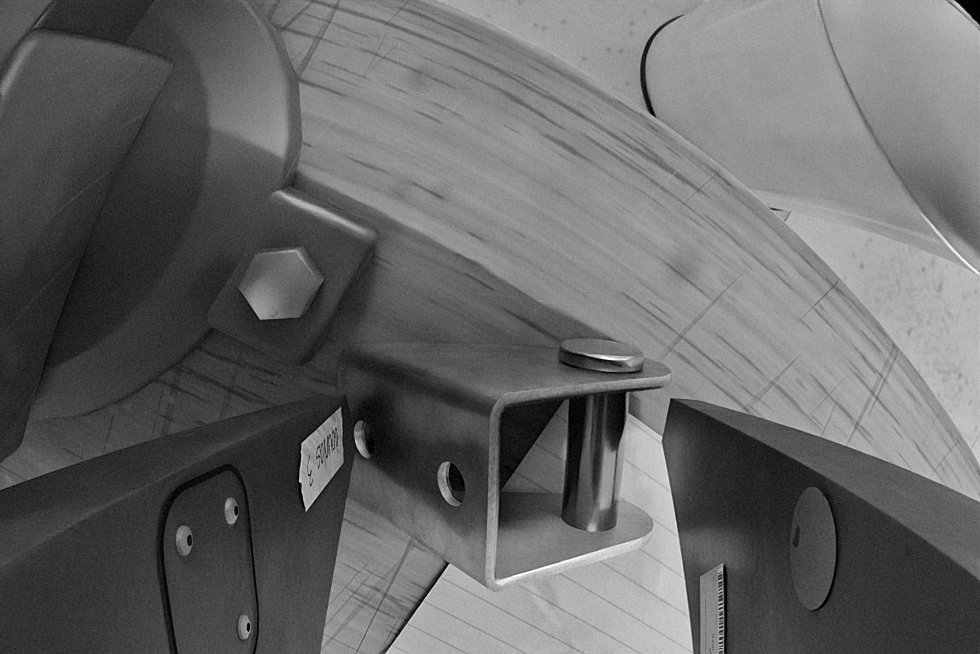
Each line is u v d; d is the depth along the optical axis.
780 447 0.061
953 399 0.828
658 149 0.090
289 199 0.095
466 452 0.095
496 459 0.092
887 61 0.174
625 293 0.106
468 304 0.111
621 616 0.142
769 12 0.275
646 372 0.100
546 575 0.107
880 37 0.161
